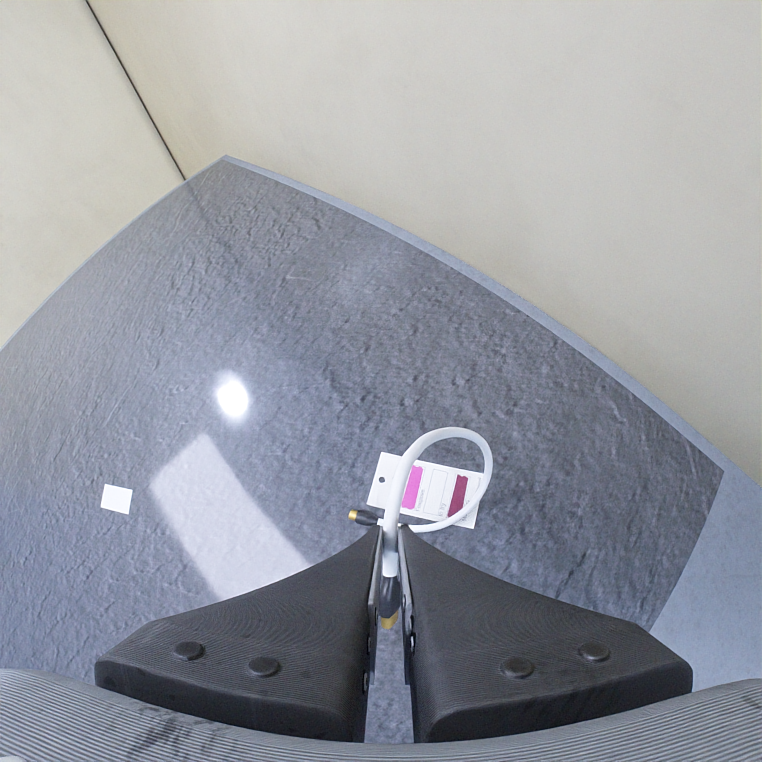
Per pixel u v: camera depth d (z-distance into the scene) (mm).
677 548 229
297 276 440
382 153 466
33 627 247
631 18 143
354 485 308
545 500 277
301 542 288
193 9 405
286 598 59
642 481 267
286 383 367
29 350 479
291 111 511
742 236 191
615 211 282
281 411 352
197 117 758
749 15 96
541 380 332
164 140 1101
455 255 541
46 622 250
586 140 249
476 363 350
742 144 148
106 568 283
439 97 323
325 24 315
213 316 429
